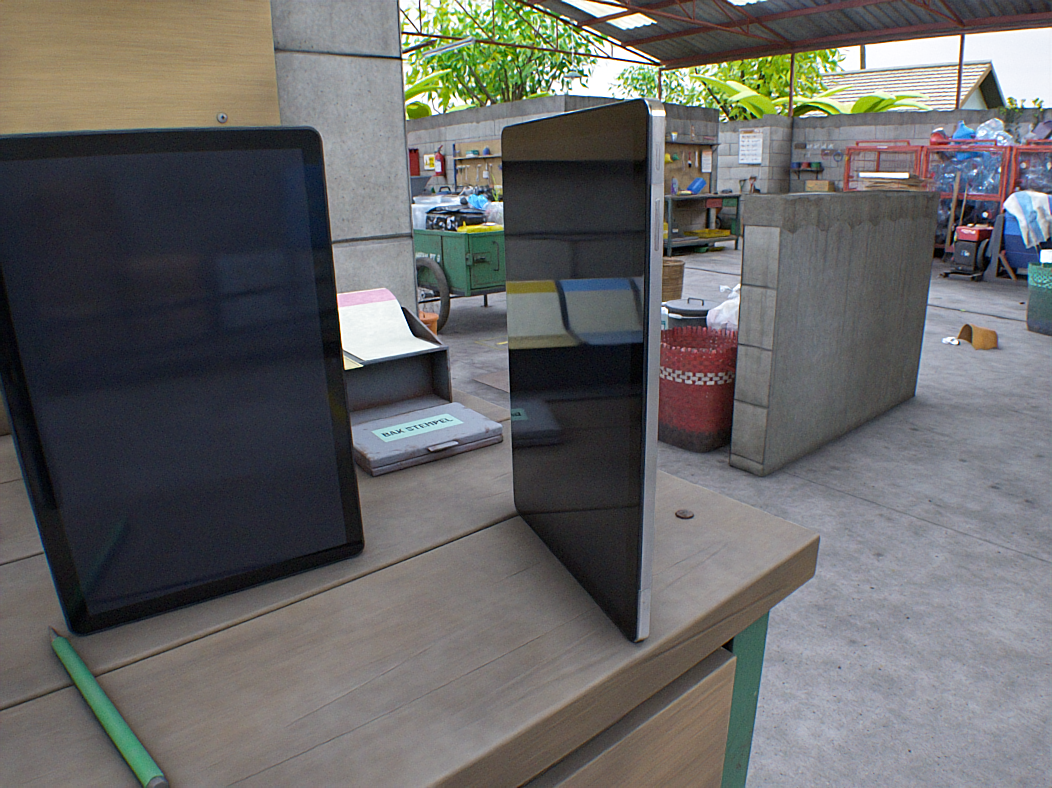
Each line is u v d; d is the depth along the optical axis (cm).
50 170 26.9
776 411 240.9
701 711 37.4
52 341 28.4
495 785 26.3
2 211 26.3
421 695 28.5
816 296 242.3
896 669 145.0
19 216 26.7
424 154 1053.4
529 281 37.0
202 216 30.7
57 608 34.2
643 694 31.7
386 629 32.9
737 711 43.1
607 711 30.1
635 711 34.6
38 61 54.0
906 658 148.2
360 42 75.4
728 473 249.1
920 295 307.2
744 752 45.6
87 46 56.1
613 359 29.4
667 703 35.1
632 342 27.7
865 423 294.1
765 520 42.5
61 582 30.8
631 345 27.8
